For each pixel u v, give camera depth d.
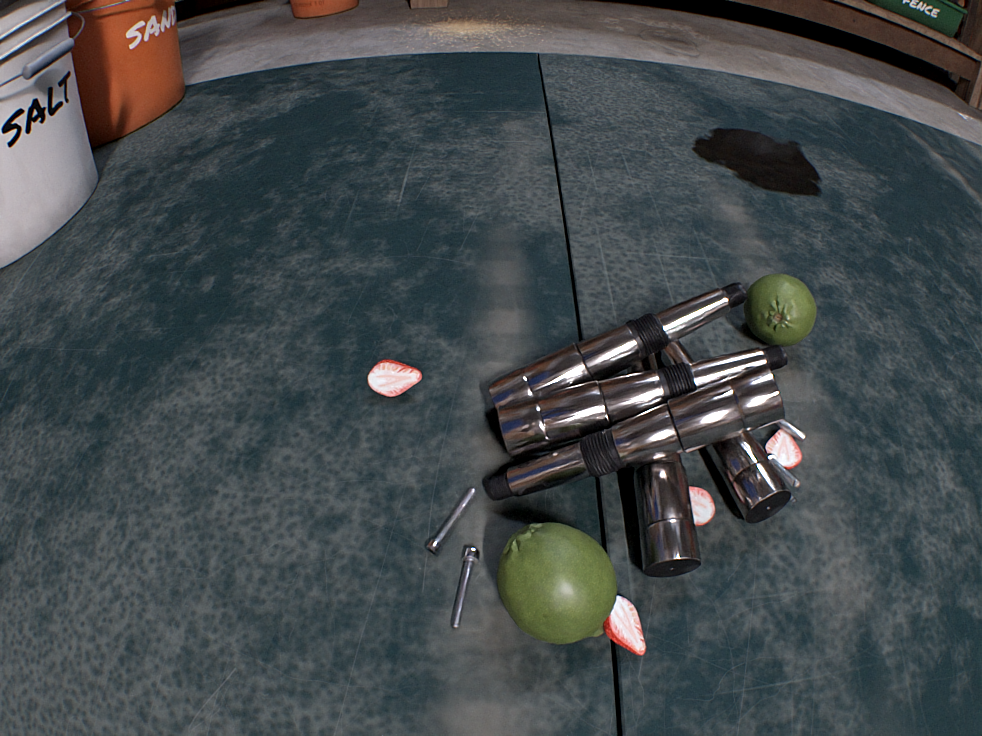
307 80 0.867
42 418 0.413
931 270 0.601
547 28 1.071
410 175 0.643
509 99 0.794
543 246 0.563
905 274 0.587
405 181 0.634
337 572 0.355
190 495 0.381
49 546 0.340
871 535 0.380
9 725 0.245
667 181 0.659
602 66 0.917
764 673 0.321
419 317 0.496
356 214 0.592
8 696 0.259
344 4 1.188
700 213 0.619
